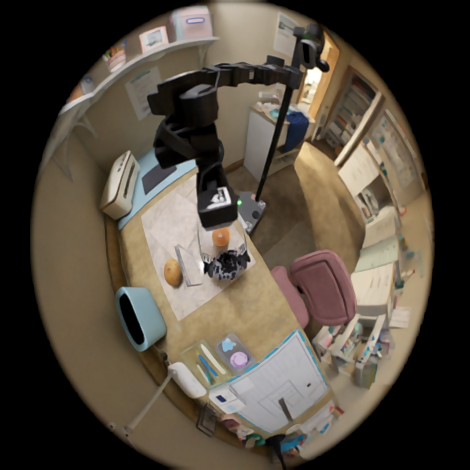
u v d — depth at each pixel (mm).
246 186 1400
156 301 400
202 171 164
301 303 688
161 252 450
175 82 62
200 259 449
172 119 105
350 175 1314
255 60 374
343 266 350
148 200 511
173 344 357
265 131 863
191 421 171
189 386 293
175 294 410
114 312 267
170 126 101
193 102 79
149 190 521
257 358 354
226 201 142
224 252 329
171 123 102
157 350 340
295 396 268
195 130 120
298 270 583
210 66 104
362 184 1132
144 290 376
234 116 836
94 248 275
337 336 848
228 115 799
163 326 358
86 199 255
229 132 971
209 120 105
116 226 470
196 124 104
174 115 98
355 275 997
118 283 353
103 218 388
